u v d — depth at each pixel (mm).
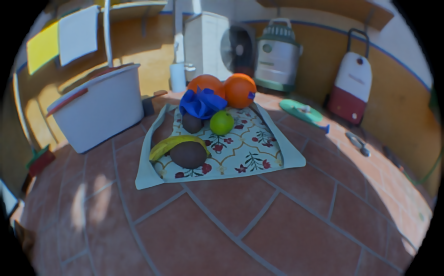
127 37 446
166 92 532
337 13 249
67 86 299
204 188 246
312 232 157
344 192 207
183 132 375
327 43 474
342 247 111
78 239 98
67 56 147
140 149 336
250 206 215
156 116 509
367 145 365
